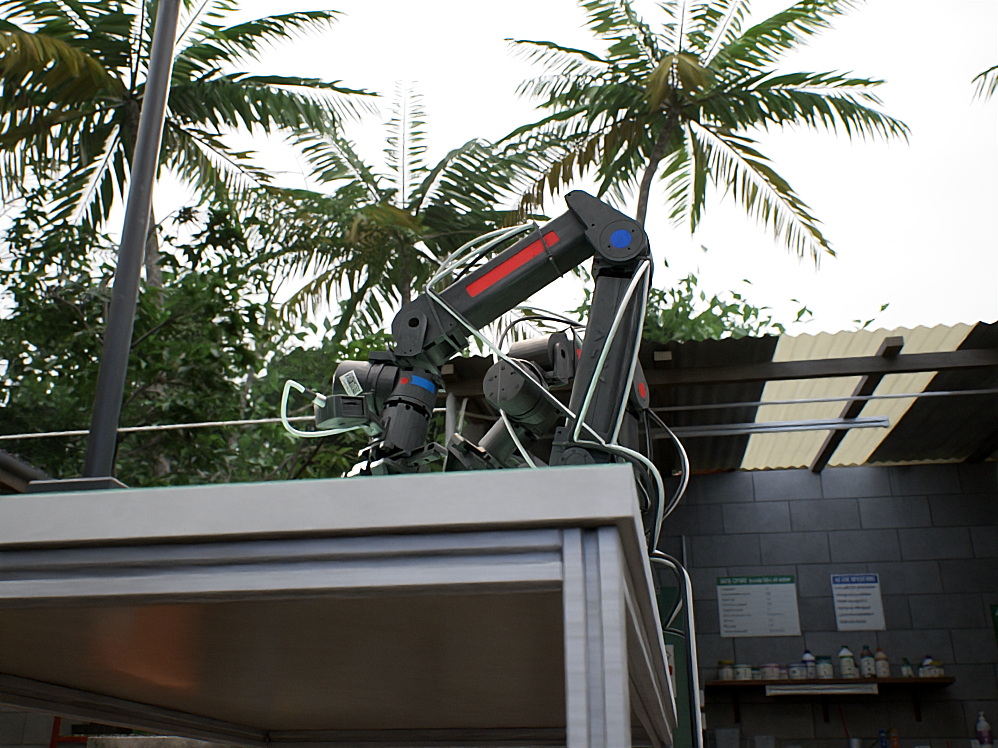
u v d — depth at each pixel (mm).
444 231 21943
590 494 608
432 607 849
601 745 570
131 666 1182
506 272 1225
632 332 1131
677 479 6789
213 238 14273
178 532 645
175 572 654
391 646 1039
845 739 6027
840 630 6259
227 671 1218
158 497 657
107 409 727
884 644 6192
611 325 1096
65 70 16915
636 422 1614
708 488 6732
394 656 1102
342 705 1569
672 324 26693
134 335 11957
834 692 5907
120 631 964
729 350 4574
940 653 6123
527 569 608
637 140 21743
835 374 4444
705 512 6675
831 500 6574
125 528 653
